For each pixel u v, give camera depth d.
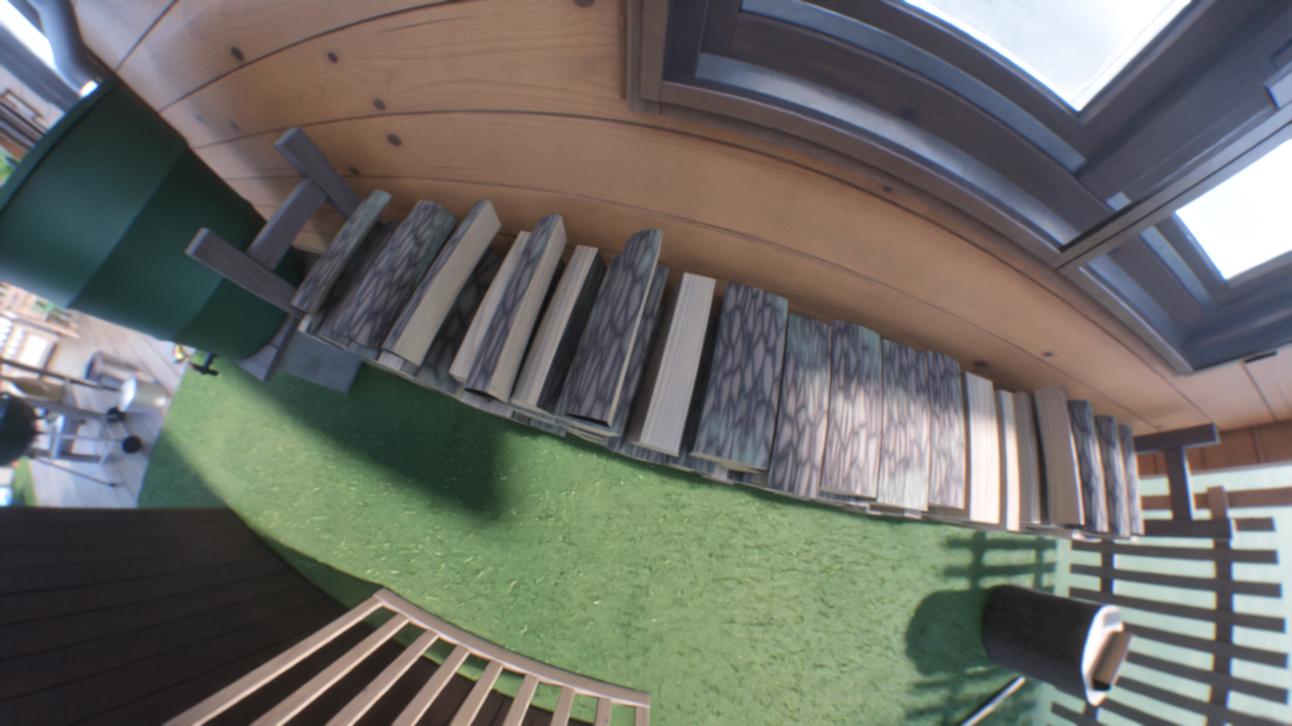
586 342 0.523
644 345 0.523
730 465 0.551
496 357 0.412
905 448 0.462
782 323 0.543
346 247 0.514
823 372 0.511
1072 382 0.481
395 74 0.353
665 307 0.640
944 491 0.434
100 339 1.117
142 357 1.079
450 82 0.368
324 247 1.127
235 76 0.315
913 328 0.599
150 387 0.902
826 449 0.470
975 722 0.601
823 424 0.481
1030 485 0.430
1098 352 0.365
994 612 0.747
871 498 0.463
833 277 0.562
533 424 0.907
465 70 0.347
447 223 0.568
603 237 0.671
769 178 0.417
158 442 0.902
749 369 0.505
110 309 0.280
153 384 0.933
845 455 0.461
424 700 0.510
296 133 0.399
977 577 0.835
